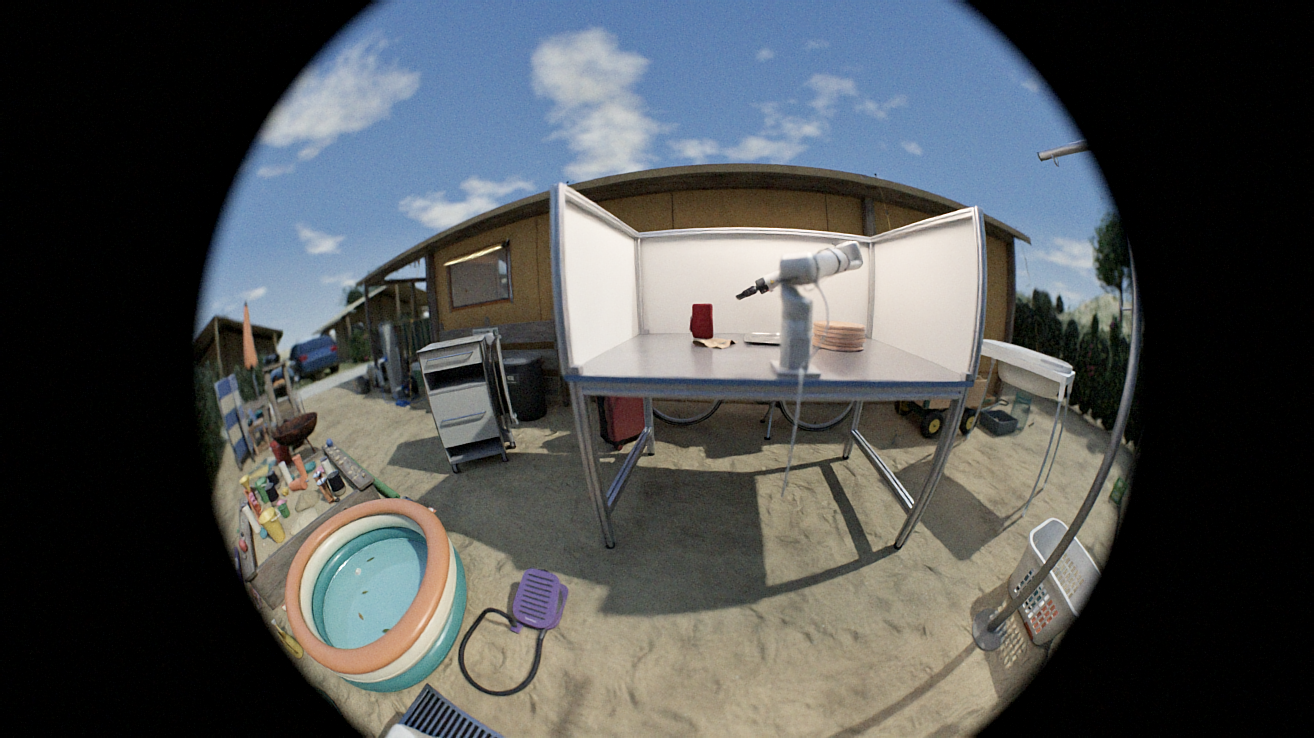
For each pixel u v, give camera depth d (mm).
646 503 1373
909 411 1991
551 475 1596
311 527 442
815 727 254
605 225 1087
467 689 321
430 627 411
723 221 2204
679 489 1479
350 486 890
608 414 1801
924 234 782
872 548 887
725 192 2116
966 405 1468
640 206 2281
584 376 826
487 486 1429
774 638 614
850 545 940
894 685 278
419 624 373
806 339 708
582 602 791
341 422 1975
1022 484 753
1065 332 1156
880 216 1872
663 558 1020
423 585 509
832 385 699
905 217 1807
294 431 851
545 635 626
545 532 1136
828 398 720
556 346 2521
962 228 547
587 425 887
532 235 2529
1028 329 2007
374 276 3082
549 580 774
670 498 1409
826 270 694
